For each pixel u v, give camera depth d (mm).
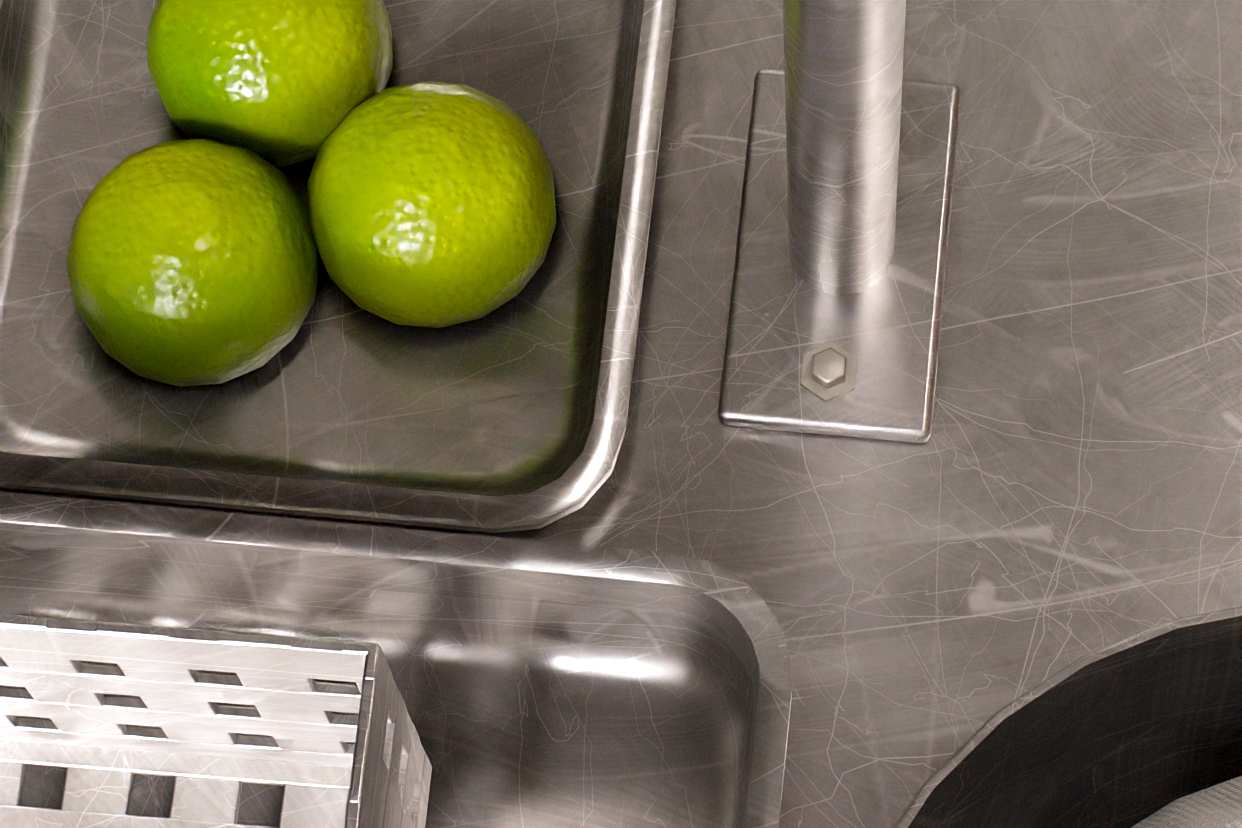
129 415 744
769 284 742
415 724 719
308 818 678
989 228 751
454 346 746
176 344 726
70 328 752
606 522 733
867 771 713
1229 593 722
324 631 724
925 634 722
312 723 652
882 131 670
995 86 762
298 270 734
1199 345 740
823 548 729
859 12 616
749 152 753
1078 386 738
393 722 627
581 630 714
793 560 729
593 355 736
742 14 770
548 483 722
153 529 695
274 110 740
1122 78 761
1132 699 662
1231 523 727
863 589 726
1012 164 755
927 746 714
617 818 710
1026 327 743
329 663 610
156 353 729
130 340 729
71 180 763
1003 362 741
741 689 704
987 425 736
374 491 723
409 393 743
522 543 690
